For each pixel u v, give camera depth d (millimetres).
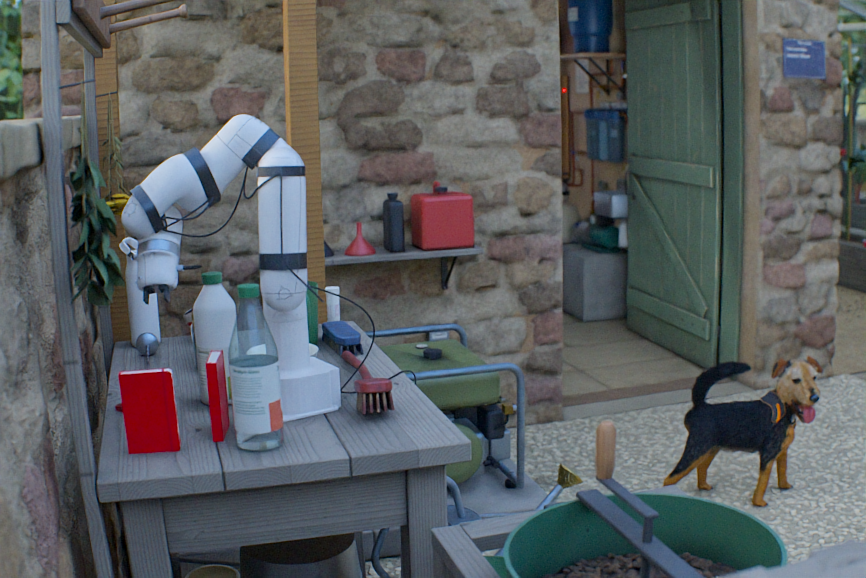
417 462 1553
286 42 2485
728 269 4446
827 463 3385
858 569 830
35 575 1187
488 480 3166
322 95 3522
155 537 1493
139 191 1586
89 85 2103
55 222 1320
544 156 3840
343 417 1706
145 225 1585
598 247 5858
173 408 1523
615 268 5771
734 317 4426
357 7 3494
